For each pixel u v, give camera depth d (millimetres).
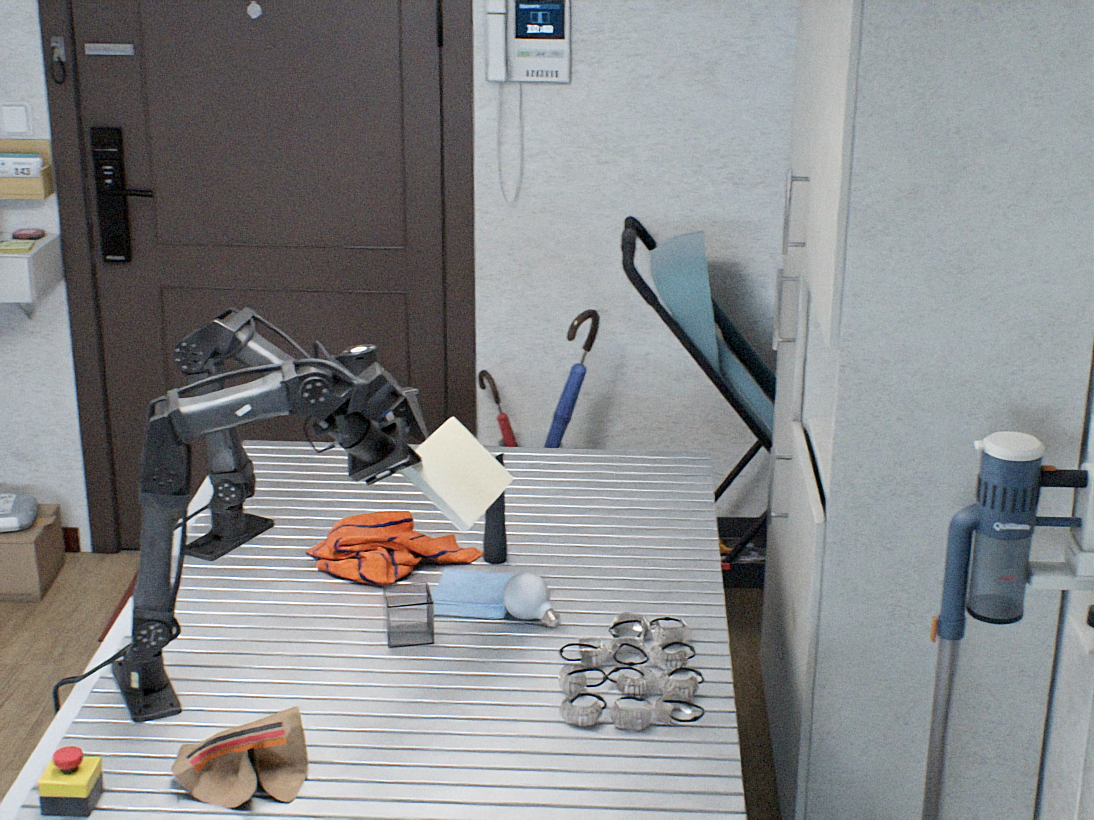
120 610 4321
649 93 4143
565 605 2867
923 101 2633
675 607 2864
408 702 2568
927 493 2867
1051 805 3006
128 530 4638
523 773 2378
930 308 2751
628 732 2483
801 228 3272
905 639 2967
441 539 3040
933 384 2797
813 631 2973
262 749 2353
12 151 4265
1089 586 2650
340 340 4411
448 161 4216
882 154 2666
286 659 2681
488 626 2793
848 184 2687
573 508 3252
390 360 4424
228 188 4281
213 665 2663
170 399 2442
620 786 2349
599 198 4243
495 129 4194
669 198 4234
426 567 3001
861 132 2655
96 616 4305
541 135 4193
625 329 4362
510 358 4406
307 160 4245
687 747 2446
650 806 2304
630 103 4154
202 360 2941
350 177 4255
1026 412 2806
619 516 3220
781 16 4062
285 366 2470
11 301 4163
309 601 2872
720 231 4257
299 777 2358
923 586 2929
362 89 4175
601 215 4258
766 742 3765
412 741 2455
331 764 2406
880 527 2893
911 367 2788
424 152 4223
